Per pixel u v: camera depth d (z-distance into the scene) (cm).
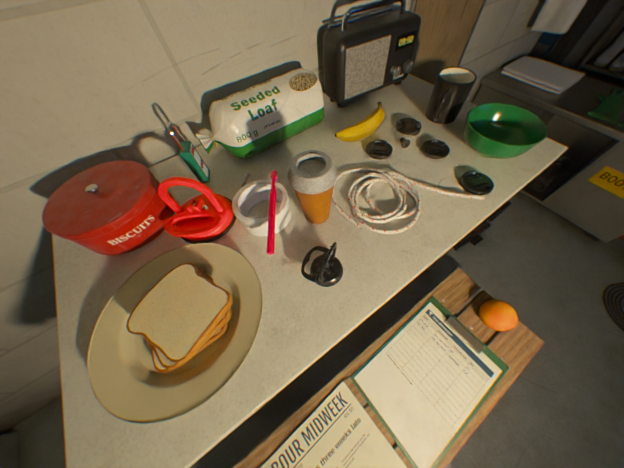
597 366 88.5
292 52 53.9
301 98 48.4
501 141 49.9
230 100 44.1
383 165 48.5
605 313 98.6
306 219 41.7
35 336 65.1
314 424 48.5
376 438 46.9
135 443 25.8
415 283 109.3
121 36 36.6
